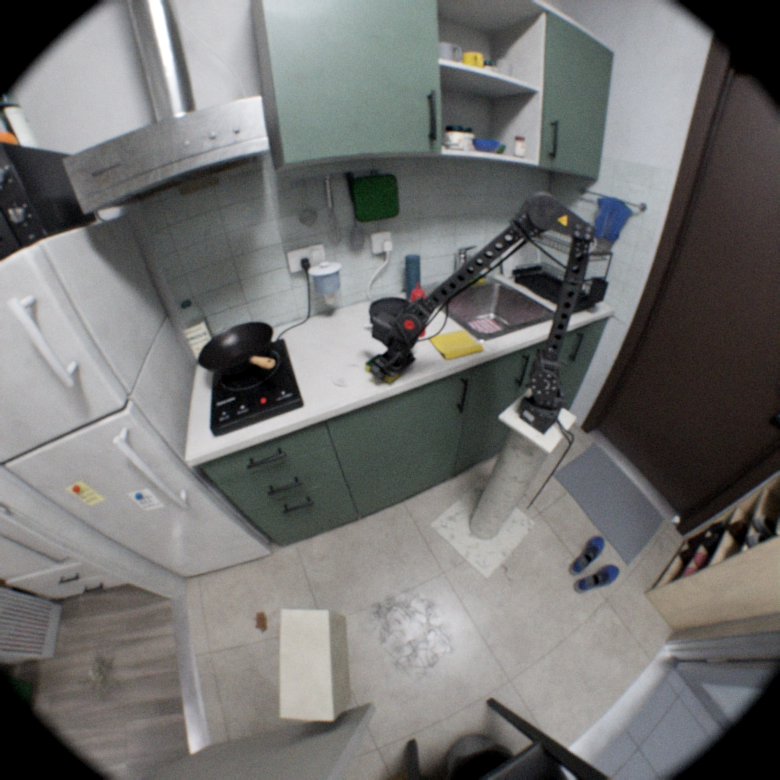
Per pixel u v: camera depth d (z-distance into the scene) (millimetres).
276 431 773
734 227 575
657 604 799
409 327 693
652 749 403
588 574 1034
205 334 939
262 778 265
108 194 366
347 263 1160
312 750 375
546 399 668
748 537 490
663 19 361
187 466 778
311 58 420
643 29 428
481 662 836
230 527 957
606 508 1265
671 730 425
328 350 1028
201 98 534
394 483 1261
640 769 369
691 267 812
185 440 815
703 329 849
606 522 1206
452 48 537
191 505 799
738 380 734
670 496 1173
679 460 1101
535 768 282
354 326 1141
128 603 940
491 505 1039
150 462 633
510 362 1076
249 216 872
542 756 298
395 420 987
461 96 816
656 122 605
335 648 768
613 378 1362
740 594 456
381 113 581
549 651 814
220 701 686
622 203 912
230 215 837
